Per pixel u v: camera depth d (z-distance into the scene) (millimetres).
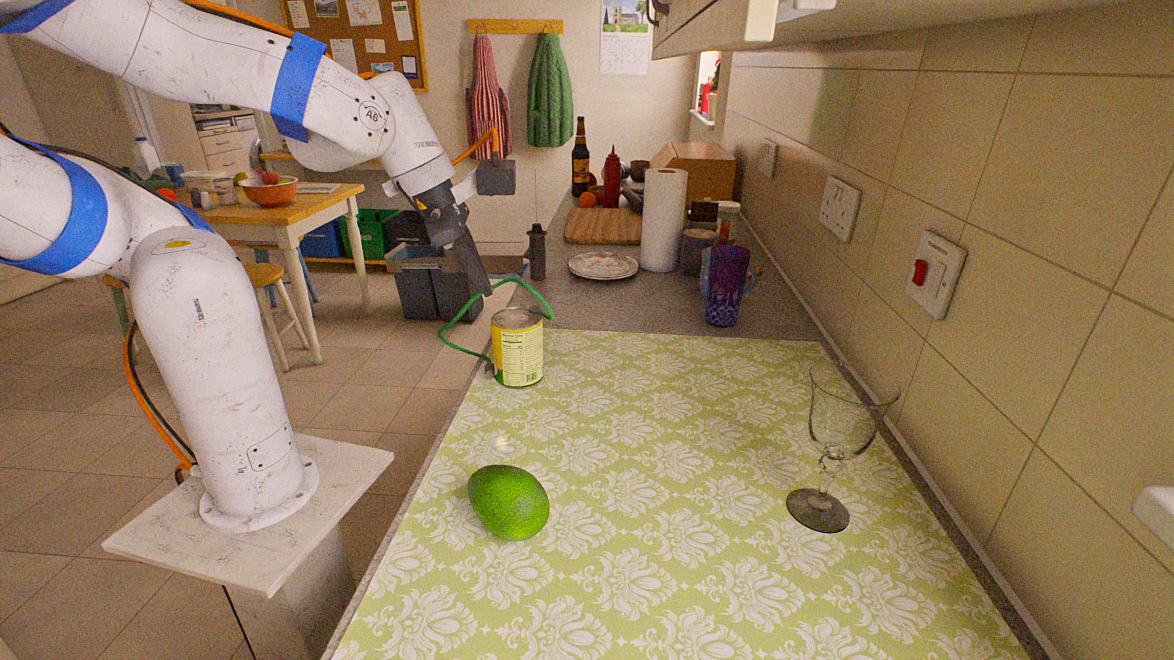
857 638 451
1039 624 459
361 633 448
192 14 456
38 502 1763
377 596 479
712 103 2530
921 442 650
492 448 665
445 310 2996
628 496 595
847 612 473
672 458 654
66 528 1669
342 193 2618
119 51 427
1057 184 463
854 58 904
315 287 3456
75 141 3823
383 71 3436
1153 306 374
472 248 722
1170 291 363
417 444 2061
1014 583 490
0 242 404
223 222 2227
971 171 580
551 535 544
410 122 611
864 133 851
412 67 3412
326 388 2400
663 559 520
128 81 454
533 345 764
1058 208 461
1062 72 464
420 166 630
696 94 3175
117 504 1761
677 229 1209
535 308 775
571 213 1656
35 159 415
